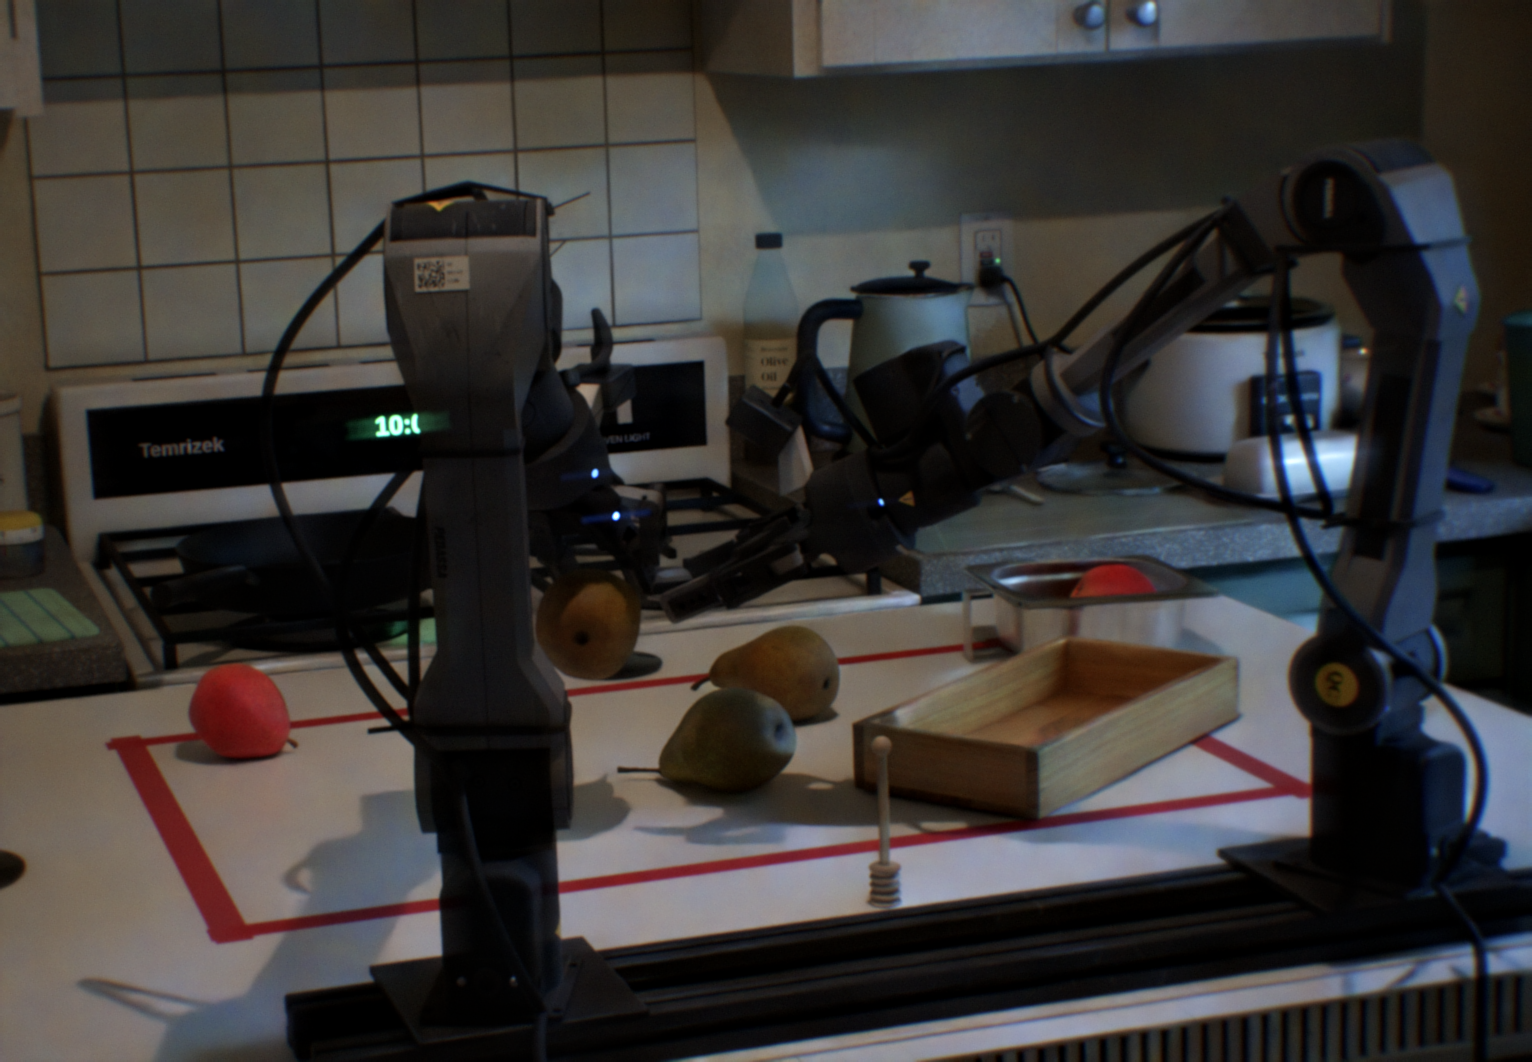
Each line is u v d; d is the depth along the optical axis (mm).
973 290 3169
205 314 3132
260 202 3124
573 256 3238
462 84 3162
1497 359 3617
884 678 2337
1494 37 3524
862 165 3322
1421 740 1668
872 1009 1573
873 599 2721
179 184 3095
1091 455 3268
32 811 2058
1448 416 1628
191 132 3088
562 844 1930
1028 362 3410
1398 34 3486
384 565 2613
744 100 3266
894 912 1676
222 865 1914
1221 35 3068
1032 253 3406
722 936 1646
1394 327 1604
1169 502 2955
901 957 1600
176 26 3061
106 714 2323
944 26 2976
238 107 3097
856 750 2014
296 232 3142
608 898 1814
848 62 2954
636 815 1988
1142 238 3443
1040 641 2337
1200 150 3442
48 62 3031
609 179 3233
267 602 2606
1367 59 3481
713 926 1754
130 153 3076
